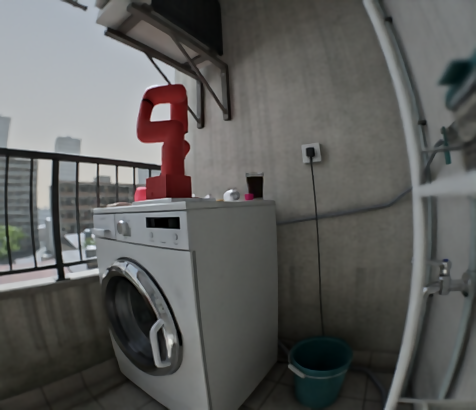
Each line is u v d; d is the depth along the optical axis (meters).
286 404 0.679
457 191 0.096
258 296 0.835
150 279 0.636
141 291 0.606
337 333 0.904
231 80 1.247
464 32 0.226
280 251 1.087
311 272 0.996
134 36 0.921
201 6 1.046
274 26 1.077
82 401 0.620
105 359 0.839
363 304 0.848
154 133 0.726
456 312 0.377
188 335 0.566
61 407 0.551
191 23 0.971
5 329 0.513
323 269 0.964
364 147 0.862
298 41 1.005
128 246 0.719
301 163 1.028
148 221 0.642
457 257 0.420
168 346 0.558
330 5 0.884
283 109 1.072
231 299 0.685
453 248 0.453
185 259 0.563
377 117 0.821
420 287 0.193
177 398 0.616
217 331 0.614
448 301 0.444
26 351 0.556
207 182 1.342
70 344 0.721
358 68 0.849
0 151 0.588
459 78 0.109
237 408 0.663
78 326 0.773
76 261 0.853
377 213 0.835
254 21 1.149
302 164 1.026
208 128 1.340
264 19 1.111
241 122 1.210
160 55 1.067
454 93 0.126
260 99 1.143
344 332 0.885
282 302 1.073
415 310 0.193
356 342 0.847
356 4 0.806
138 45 0.942
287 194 1.069
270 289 0.928
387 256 0.803
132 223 0.693
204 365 0.550
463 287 0.300
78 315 0.785
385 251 0.810
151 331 0.526
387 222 0.809
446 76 0.114
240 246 0.749
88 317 0.822
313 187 0.950
